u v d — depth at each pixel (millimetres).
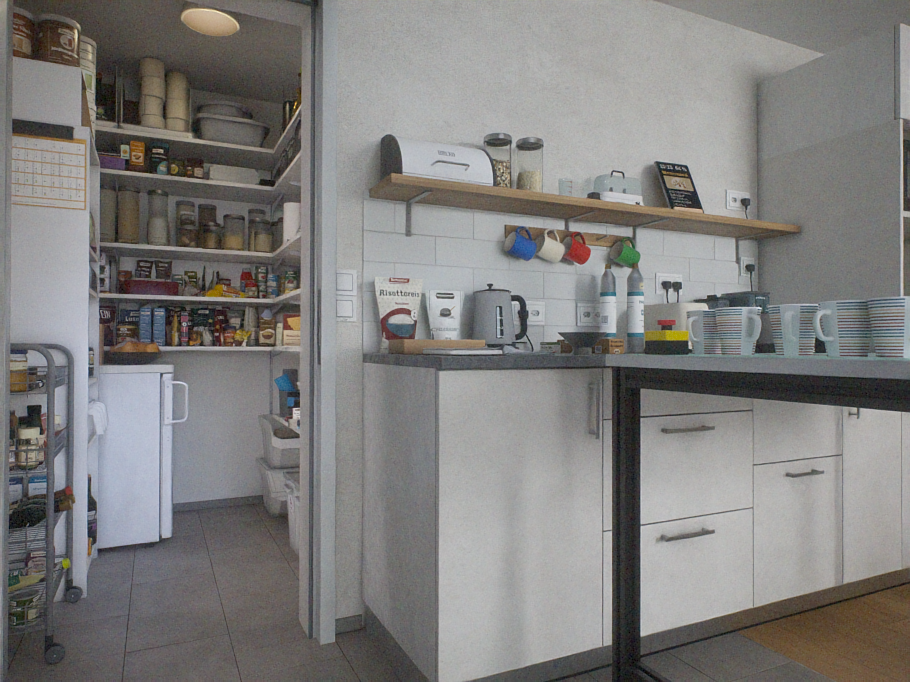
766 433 2010
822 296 2607
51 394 1830
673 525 1835
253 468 3686
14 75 2224
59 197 2278
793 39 2965
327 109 1968
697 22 2741
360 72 2076
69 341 2290
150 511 2860
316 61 2010
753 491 1984
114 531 2797
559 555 1660
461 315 2223
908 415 2348
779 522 2034
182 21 2710
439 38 2201
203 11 2620
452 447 1526
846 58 2522
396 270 2117
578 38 2462
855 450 2208
